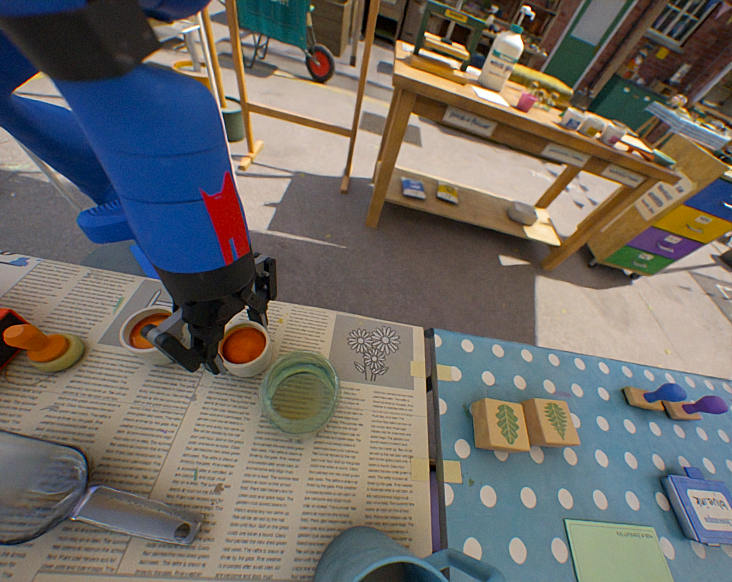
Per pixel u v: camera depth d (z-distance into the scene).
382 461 0.305
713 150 1.547
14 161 1.255
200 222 0.161
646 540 0.319
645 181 1.240
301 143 1.991
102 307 0.324
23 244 1.031
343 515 0.268
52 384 0.268
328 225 1.536
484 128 1.116
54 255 1.038
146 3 0.112
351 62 3.419
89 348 0.295
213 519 0.242
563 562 0.288
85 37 0.090
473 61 5.002
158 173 0.134
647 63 5.146
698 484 0.365
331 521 0.262
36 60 0.097
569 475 0.347
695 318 1.975
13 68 0.228
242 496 0.257
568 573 0.283
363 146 2.198
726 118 5.232
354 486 0.285
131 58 0.103
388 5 4.411
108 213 0.180
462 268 1.608
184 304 0.202
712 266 2.659
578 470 0.354
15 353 0.268
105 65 0.097
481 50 5.223
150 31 0.111
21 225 1.075
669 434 0.426
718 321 2.041
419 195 1.574
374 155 2.152
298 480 0.276
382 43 4.761
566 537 0.303
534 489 0.327
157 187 0.139
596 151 1.114
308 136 2.078
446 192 1.642
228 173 0.165
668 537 0.330
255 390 0.316
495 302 1.510
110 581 0.204
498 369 0.418
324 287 1.281
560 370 0.448
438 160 2.393
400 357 0.389
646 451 0.397
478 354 0.425
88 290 0.332
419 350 0.403
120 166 0.129
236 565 0.228
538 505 0.317
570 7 4.608
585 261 2.030
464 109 1.027
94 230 0.175
